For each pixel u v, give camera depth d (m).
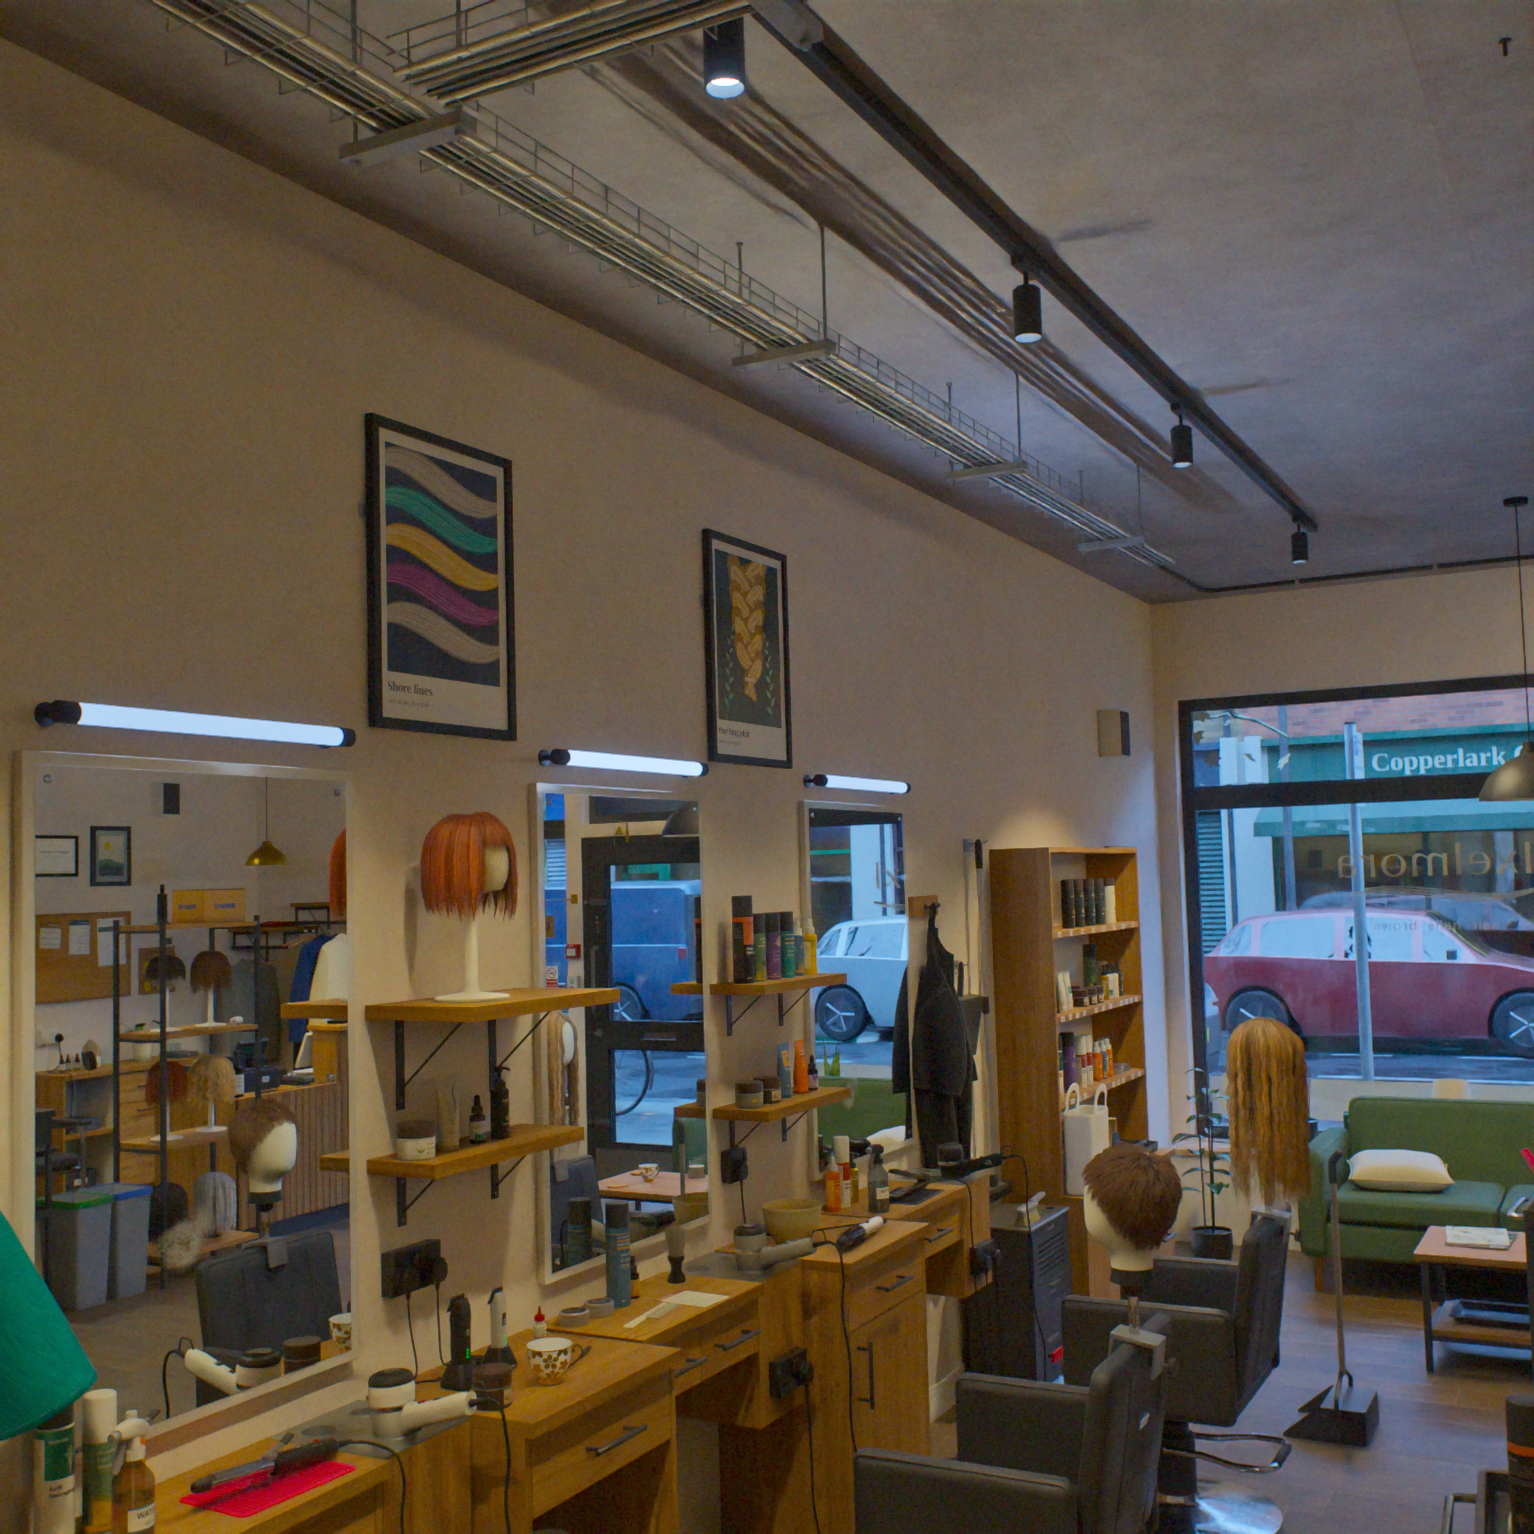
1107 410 4.936
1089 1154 6.132
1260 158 3.209
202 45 2.674
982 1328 5.741
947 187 3.224
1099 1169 3.411
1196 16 2.668
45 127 2.697
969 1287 5.199
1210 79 2.882
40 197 2.681
